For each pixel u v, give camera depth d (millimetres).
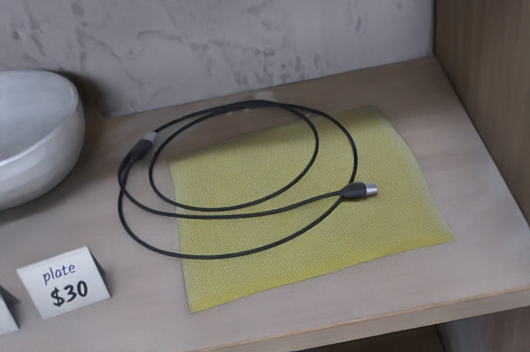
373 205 481
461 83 551
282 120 575
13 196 489
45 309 444
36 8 560
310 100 591
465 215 464
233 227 485
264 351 422
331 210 479
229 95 614
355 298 424
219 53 615
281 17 598
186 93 641
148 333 427
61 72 606
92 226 510
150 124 598
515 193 468
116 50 598
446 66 589
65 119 491
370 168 511
